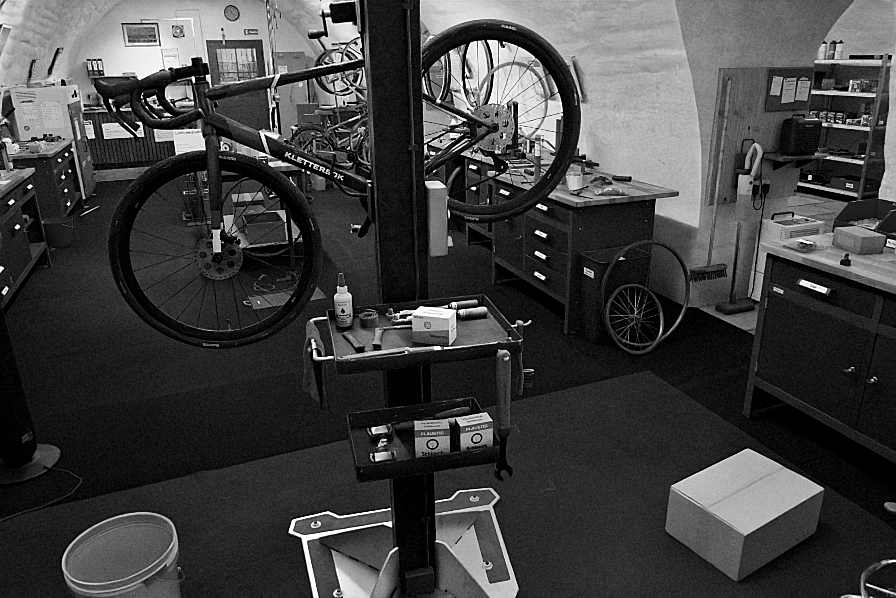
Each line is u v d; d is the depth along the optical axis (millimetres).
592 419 3098
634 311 3903
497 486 2628
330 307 4580
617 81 4592
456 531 2296
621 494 2563
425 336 1541
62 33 9571
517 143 5319
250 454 2873
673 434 2961
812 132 4087
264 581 2165
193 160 2124
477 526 2385
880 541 2277
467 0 5831
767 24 3928
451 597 2058
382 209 1656
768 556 2181
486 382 3472
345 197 8232
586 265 3829
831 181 7630
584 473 2698
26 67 8284
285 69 13044
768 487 2272
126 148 10865
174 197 8466
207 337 2329
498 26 2208
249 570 2213
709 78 3931
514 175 4554
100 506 2546
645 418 3097
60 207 6479
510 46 5713
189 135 6713
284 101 13223
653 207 3998
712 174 4119
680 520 2282
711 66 3909
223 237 2185
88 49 12133
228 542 2345
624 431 2993
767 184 4211
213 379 3571
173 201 8220
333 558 2245
